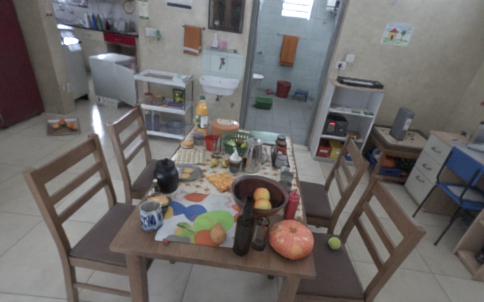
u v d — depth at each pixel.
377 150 3.408
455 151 2.286
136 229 1.121
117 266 1.338
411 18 2.941
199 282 1.779
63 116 3.728
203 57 3.273
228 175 1.539
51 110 3.766
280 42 5.772
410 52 3.098
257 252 1.092
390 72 3.212
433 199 2.713
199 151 1.740
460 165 2.221
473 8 2.872
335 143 3.647
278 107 5.347
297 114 5.109
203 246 1.085
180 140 3.544
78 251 1.357
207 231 1.155
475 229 2.178
